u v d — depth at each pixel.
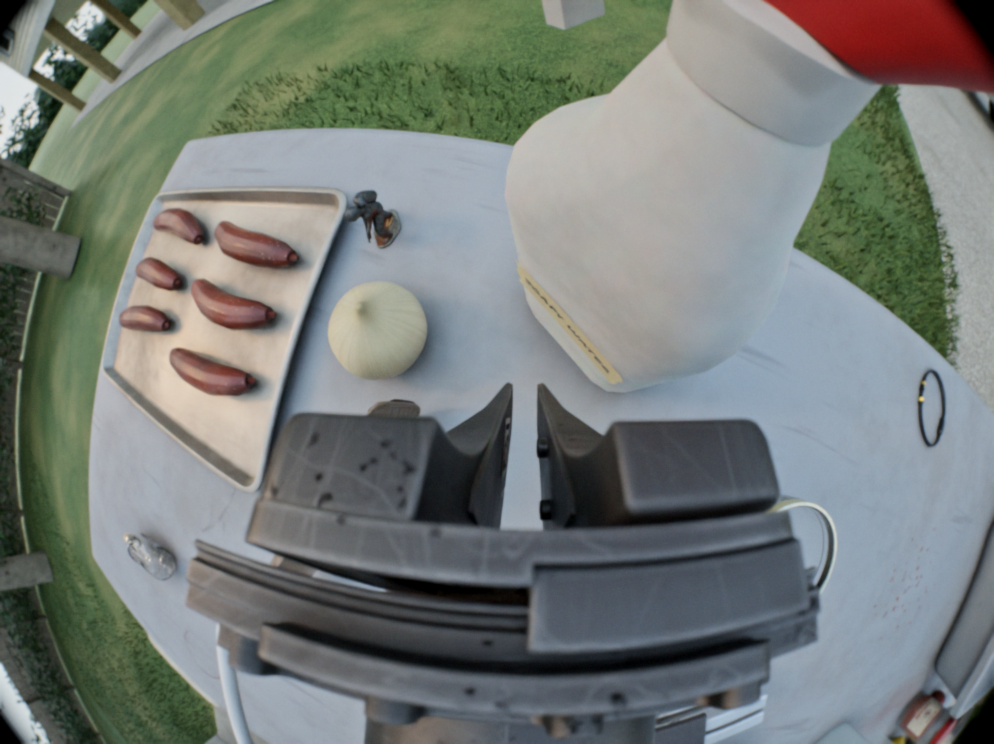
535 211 0.104
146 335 0.319
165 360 0.307
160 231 0.322
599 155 0.070
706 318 0.081
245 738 0.050
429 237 0.269
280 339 0.280
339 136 0.298
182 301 0.310
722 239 0.059
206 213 0.319
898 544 0.173
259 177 0.311
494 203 0.264
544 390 0.134
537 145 0.093
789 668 0.182
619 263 0.088
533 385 0.246
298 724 0.245
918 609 0.146
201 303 0.264
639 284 0.087
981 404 0.152
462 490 0.055
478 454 0.070
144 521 0.300
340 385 0.268
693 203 0.056
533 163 0.094
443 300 0.262
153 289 0.325
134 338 0.325
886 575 0.172
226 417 0.283
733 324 0.080
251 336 0.286
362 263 0.275
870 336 0.204
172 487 0.292
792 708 0.170
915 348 0.190
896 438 0.189
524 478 0.241
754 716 0.151
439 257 0.266
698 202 0.055
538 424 0.138
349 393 0.266
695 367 0.102
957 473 0.158
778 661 0.187
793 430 0.213
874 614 0.167
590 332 0.148
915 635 0.138
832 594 0.186
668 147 0.051
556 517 0.081
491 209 0.264
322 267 0.264
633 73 0.052
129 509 0.307
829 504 0.199
